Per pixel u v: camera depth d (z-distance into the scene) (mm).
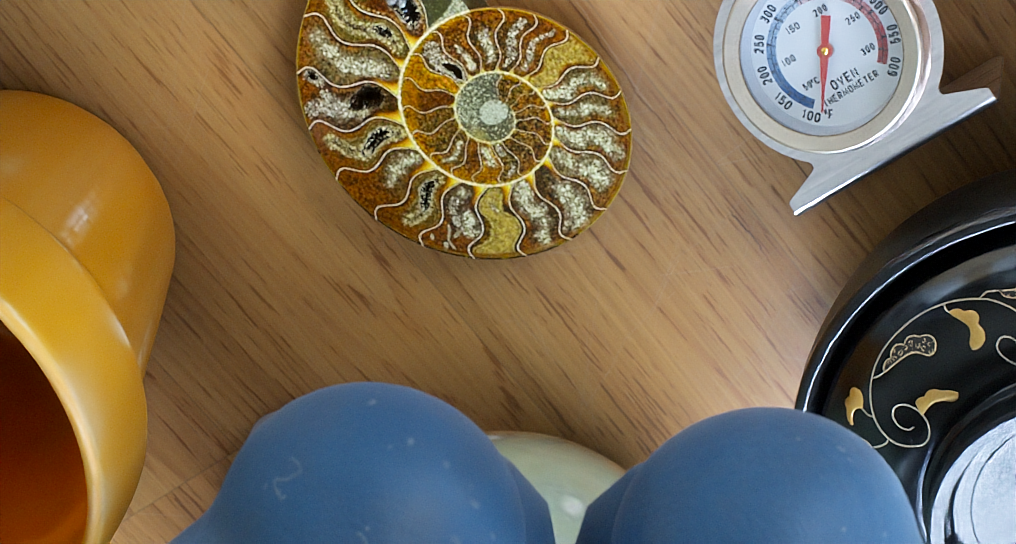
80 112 597
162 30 587
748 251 583
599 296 600
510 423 628
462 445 114
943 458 496
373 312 618
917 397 498
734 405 609
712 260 587
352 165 580
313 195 603
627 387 613
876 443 508
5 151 549
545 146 565
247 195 607
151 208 593
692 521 112
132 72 595
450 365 622
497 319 611
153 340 585
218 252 619
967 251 496
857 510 112
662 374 609
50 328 492
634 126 572
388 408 114
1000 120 550
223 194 609
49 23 593
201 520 118
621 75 565
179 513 671
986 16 537
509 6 562
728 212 579
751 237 581
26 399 619
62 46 596
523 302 606
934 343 493
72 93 602
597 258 594
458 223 582
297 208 606
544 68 554
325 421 114
